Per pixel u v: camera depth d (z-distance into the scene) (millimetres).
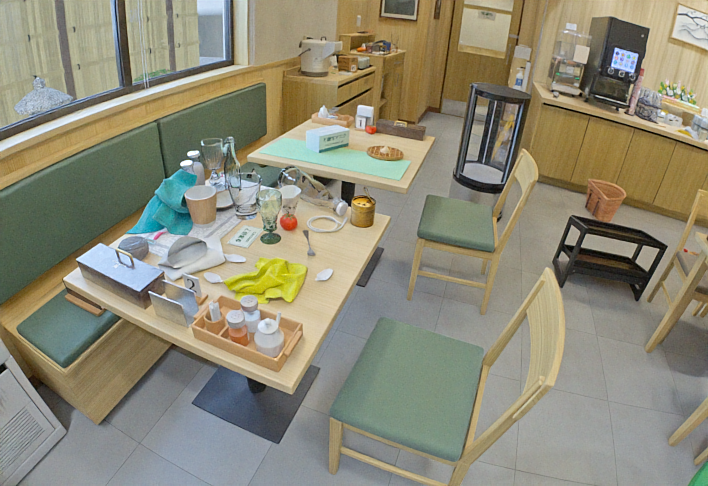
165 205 1142
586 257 2226
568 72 3340
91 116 1342
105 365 1206
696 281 1448
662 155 2948
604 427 1367
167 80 1846
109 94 1523
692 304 2074
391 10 4116
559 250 2332
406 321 1908
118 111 1491
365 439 1348
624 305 2063
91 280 923
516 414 735
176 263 1015
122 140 1477
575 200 3311
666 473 1138
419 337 1238
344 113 2959
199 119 1929
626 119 2923
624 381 1574
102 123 1435
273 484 1166
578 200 3318
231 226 1208
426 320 1920
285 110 2914
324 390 1530
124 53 1528
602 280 2275
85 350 1092
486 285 1880
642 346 1768
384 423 962
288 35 2692
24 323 1086
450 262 2360
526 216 2954
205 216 1160
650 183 3110
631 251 2608
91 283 923
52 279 1331
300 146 1855
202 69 2079
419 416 984
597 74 2997
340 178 1624
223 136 2173
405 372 1113
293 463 1243
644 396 1488
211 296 935
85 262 902
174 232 1150
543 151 3387
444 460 941
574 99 3331
